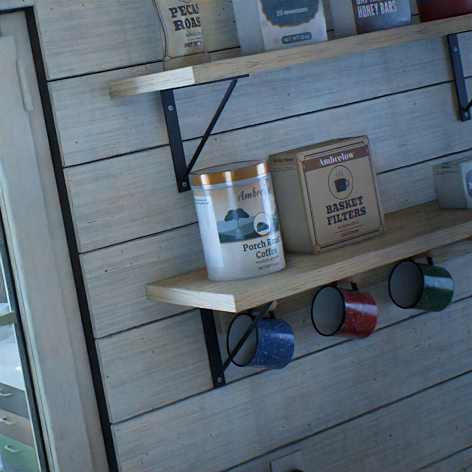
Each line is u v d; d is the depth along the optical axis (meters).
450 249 2.060
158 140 1.802
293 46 1.740
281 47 1.728
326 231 1.755
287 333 1.767
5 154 1.686
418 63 2.082
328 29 1.985
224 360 1.838
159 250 1.791
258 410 1.865
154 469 1.763
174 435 1.784
